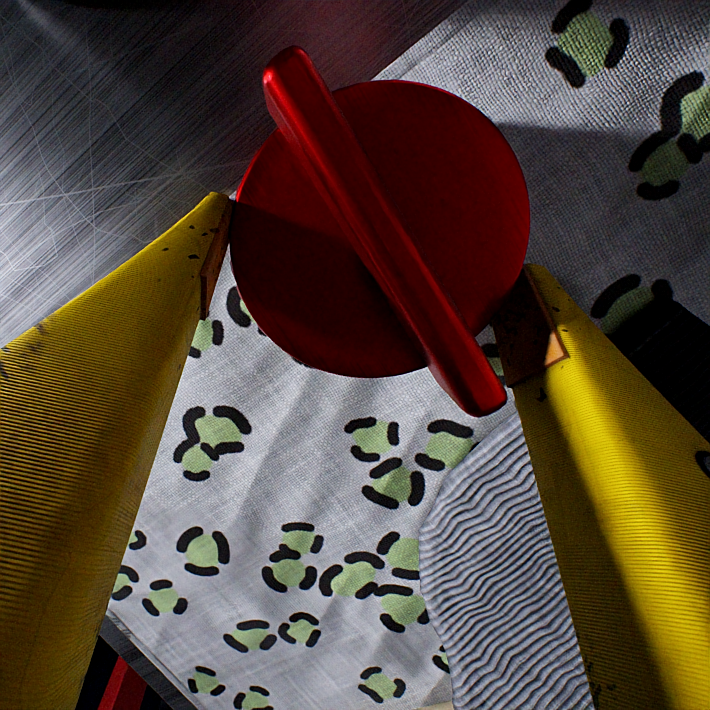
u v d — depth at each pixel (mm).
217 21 83
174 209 94
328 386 101
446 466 104
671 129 79
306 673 128
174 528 118
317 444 106
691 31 75
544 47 78
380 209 53
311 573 117
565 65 78
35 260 101
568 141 81
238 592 122
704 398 85
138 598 127
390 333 73
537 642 103
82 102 90
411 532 110
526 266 71
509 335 70
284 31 82
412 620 118
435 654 120
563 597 101
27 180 96
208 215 65
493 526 99
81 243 99
